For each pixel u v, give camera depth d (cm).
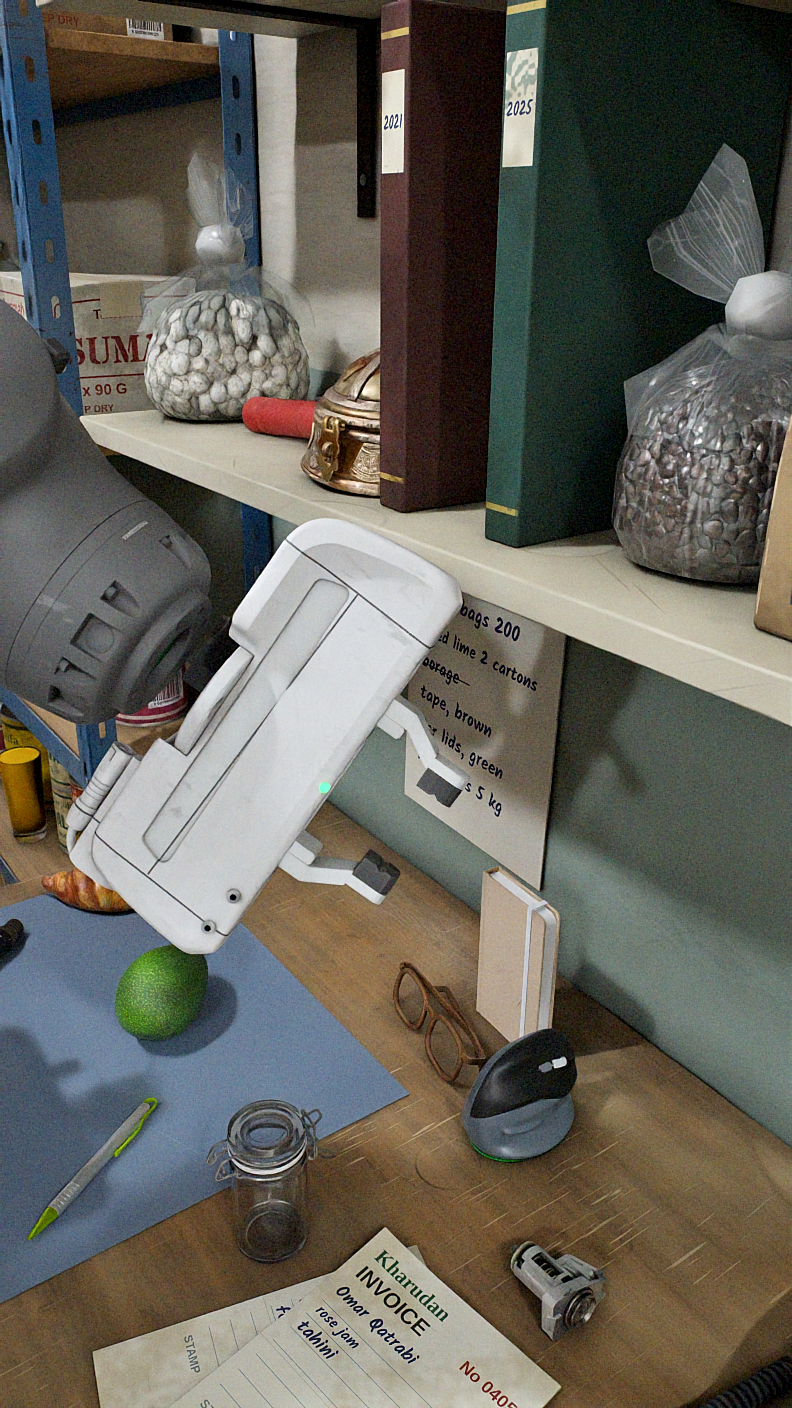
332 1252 72.1
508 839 101.0
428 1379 63.7
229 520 134.3
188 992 88.7
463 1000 95.8
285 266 110.8
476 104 60.3
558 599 52.7
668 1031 89.6
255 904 109.1
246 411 91.5
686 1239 73.3
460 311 64.2
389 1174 78.1
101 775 48.3
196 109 118.3
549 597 53.2
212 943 47.3
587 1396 63.3
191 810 47.0
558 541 61.4
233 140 108.1
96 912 107.3
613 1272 70.9
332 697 45.6
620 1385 64.0
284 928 105.4
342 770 46.2
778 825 75.5
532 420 57.3
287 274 110.9
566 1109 82.0
